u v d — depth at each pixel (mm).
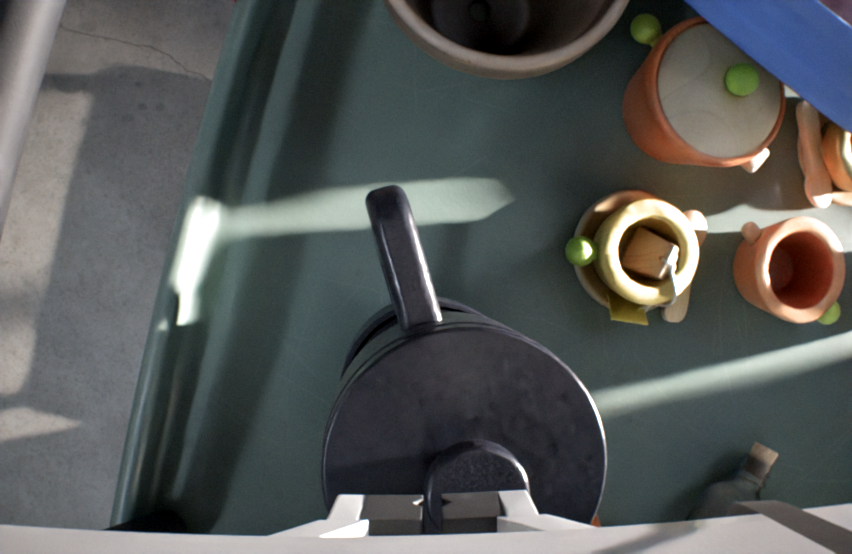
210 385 385
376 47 386
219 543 71
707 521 74
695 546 65
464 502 115
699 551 64
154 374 353
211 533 387
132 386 1153
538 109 392
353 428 213
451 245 391
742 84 301
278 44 383
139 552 68
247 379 386
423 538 74
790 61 254
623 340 397
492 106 390
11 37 204
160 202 1149
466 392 215
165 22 1142
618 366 398
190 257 357
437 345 214
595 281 387
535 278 394
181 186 1150
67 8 1131
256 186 384
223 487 387
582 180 394
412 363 214
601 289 387
